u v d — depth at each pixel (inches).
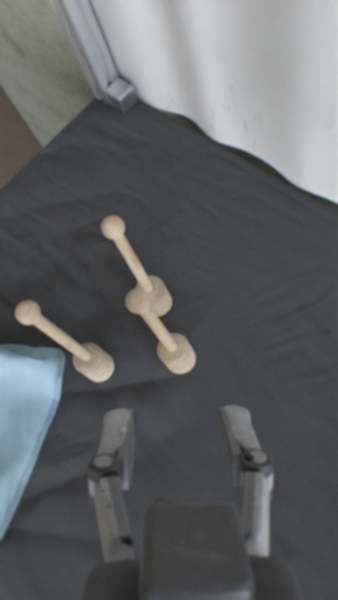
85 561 11.88
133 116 17.07
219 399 12.66
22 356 13.45
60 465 12.92
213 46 12.38
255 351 12.93
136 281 14.53
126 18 13.97
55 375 13.28
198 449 12.30
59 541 12.19
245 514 6.24
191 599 3.85
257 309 13.36
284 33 10.28
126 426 8.21
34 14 21.94
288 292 13.35
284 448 11.86
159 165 15.99
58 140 17.42
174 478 12.16
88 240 15.48
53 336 11.03
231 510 4.62
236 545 4.22
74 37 15.45
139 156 16.32
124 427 8.15
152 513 4.60
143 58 15.08
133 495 12.22
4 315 15.11
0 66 31.78
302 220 14.09
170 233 14.91
